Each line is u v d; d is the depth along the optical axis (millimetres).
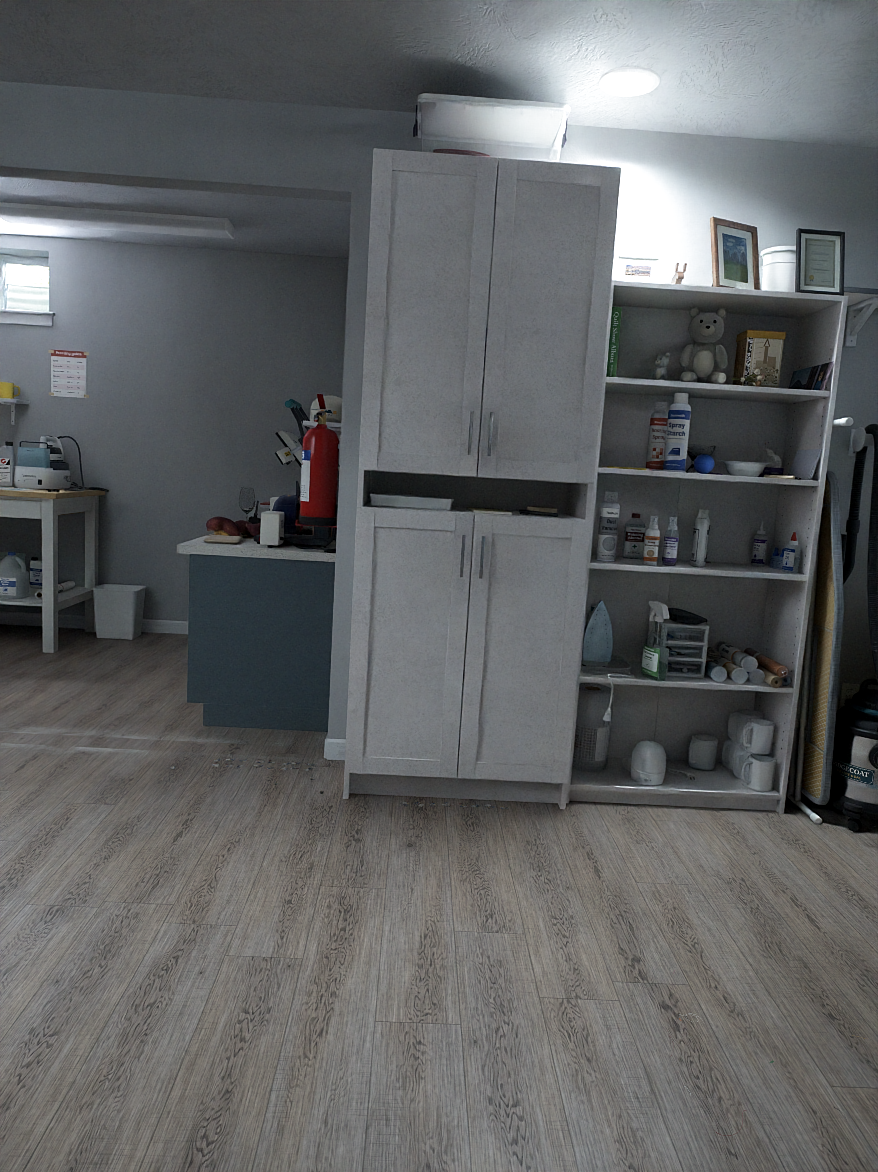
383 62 2527
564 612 2735
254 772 3008
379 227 2541
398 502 2744
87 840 2408
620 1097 1533
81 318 4966
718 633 3144
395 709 2767
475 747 2785
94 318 4968
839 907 2288
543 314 2598
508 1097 1516
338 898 2173
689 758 3111
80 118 2846
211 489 5129
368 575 2693
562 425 2648
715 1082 1587
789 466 2999
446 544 2693
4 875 2185
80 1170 1308
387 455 2640
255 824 2582
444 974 1874
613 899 2255
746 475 2827
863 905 2307
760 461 2984
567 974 1902
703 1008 1809
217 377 5034
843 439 3069
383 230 2543
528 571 2713
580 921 2133
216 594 3413
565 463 2658
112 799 2701
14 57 2643
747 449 3048
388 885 2256
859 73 2417
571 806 2876
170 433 5075
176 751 3172
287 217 4202
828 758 2820
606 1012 1775
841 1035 1747
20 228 4738
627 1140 1434
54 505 4468
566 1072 1589
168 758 3094
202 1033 1634
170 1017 1675
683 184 2927
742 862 2526
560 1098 1521
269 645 3449
